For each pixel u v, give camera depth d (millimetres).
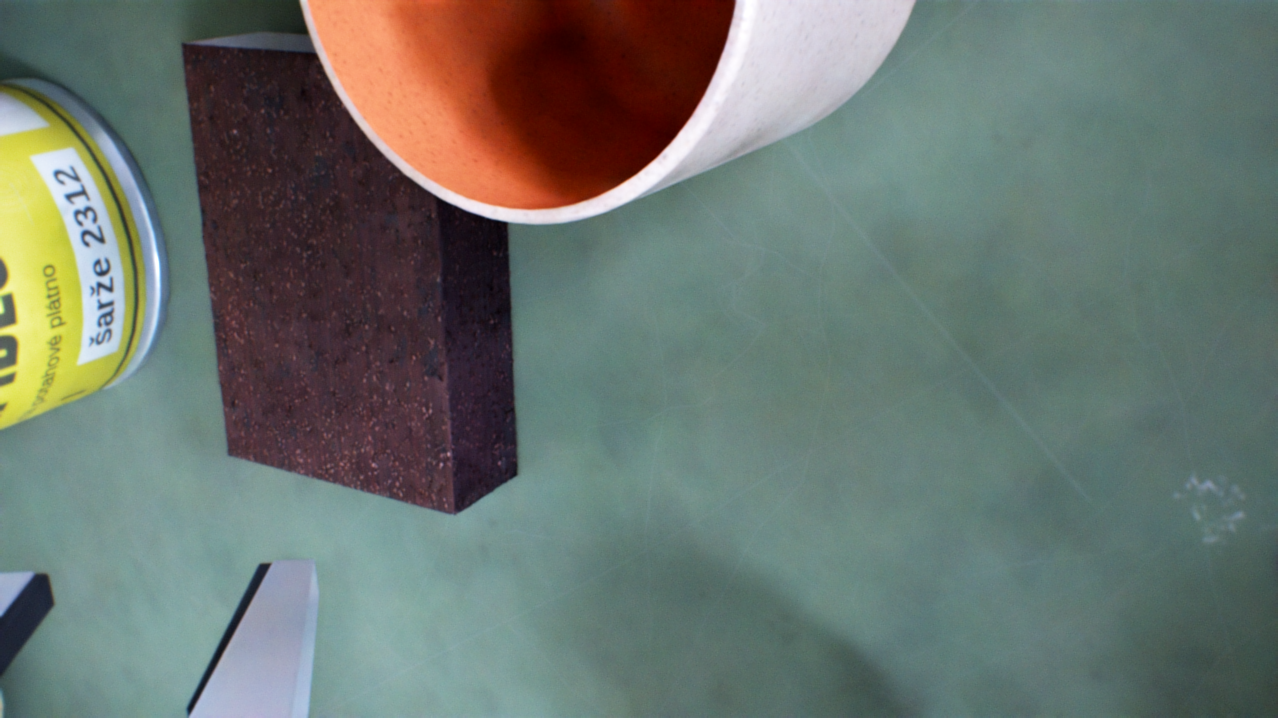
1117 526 253
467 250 290
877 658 288
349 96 212
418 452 301
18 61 369
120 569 415
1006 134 242
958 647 277
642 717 326
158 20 338
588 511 315
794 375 278
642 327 293
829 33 203
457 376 294
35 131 341
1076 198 239
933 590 276
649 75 271
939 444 266
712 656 310
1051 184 240
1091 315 244
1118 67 229
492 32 249
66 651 443
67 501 418
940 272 255
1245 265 228
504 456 316
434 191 209
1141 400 244
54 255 332
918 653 282
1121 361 243
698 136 184
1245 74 220
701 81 268
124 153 355
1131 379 243
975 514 266
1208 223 229
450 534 340
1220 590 247
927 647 281
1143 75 227
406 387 297
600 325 298
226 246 312
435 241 281
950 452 265
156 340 372
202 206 313
